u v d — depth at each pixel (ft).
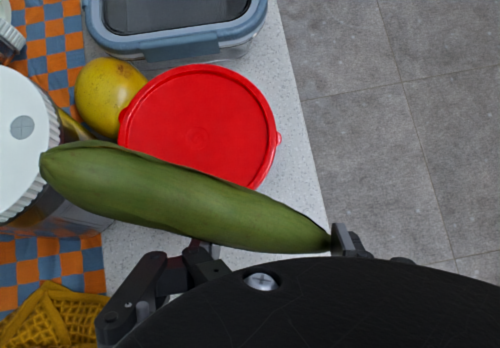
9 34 1.246
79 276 1.252
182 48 1.179
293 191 1.287
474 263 4.029
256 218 0.657
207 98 1.080
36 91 0.834
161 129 1.065
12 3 1.498
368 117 4.437
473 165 4.261
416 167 4.283
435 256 4.062
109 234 1.281
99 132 1.230
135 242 1.272
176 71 1.084
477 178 4.227
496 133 4.331
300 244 0.734
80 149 0.533
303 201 1.278
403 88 4.501
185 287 0.637
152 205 0.566
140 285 0.547
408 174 4.270
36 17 1.478
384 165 4.304
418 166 4.285
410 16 4.704
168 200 0.576
